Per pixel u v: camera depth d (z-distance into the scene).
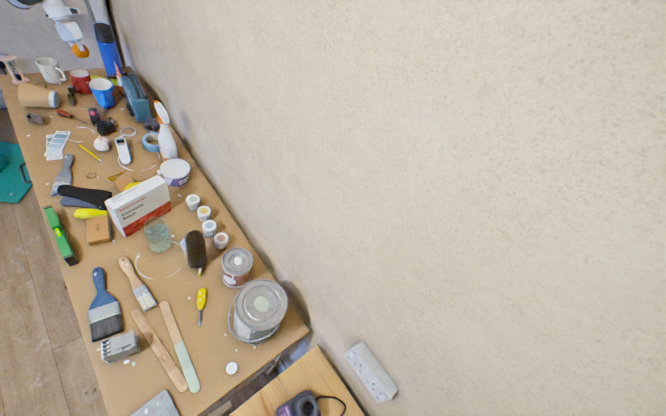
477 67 0.360
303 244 0.874
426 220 0.499
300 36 0.576
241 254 1.006
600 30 0.272
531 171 0.354
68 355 1.387
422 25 0.392
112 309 0.879
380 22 0.437
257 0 0.639
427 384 0.654
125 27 1.564
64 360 1.372
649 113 0.267
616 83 0.276
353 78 0.512
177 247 1.076
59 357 1.374
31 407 1.247
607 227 0.318
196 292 0.993
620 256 0.318
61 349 1.395
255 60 0.726
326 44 0.532
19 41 2.004
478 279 0.462
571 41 0.289
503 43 0.331
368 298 0.713
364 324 0.769
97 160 1.223
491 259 0.434
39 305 1.481
